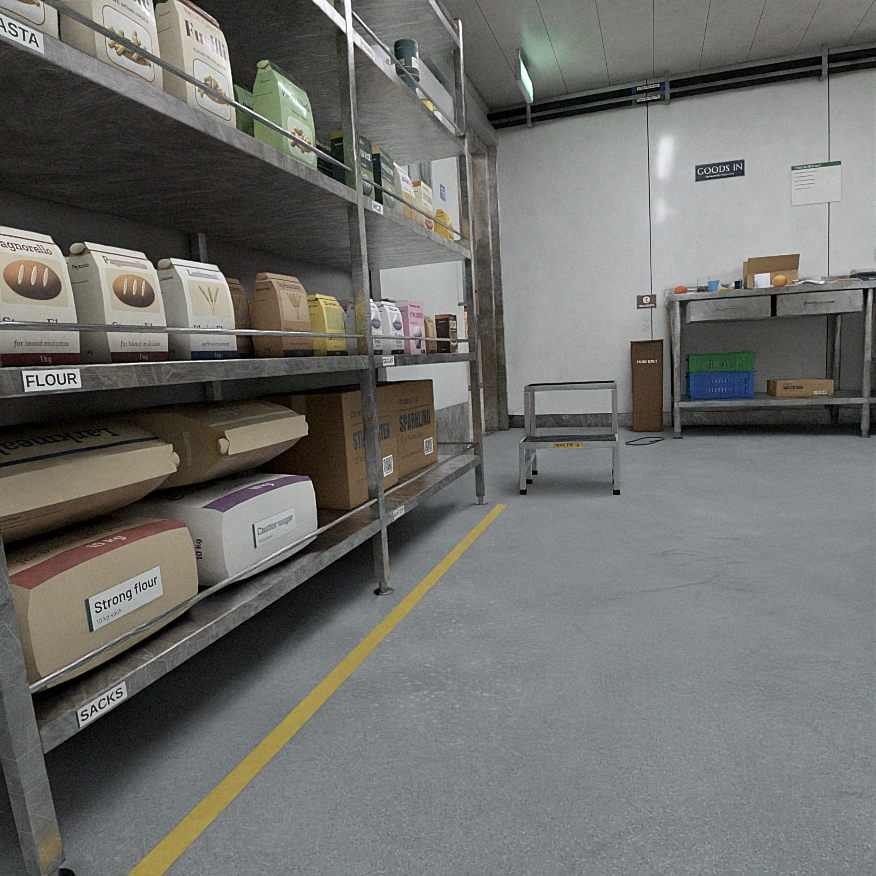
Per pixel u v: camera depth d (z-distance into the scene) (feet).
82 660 2.259
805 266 12.772
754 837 2.199
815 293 10.859
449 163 10.976
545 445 7.876
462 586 4.936
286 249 5.940
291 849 2.285
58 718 2.138
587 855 2.181
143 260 2.792
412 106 5.589
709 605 4.276
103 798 2.604
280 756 2.864
